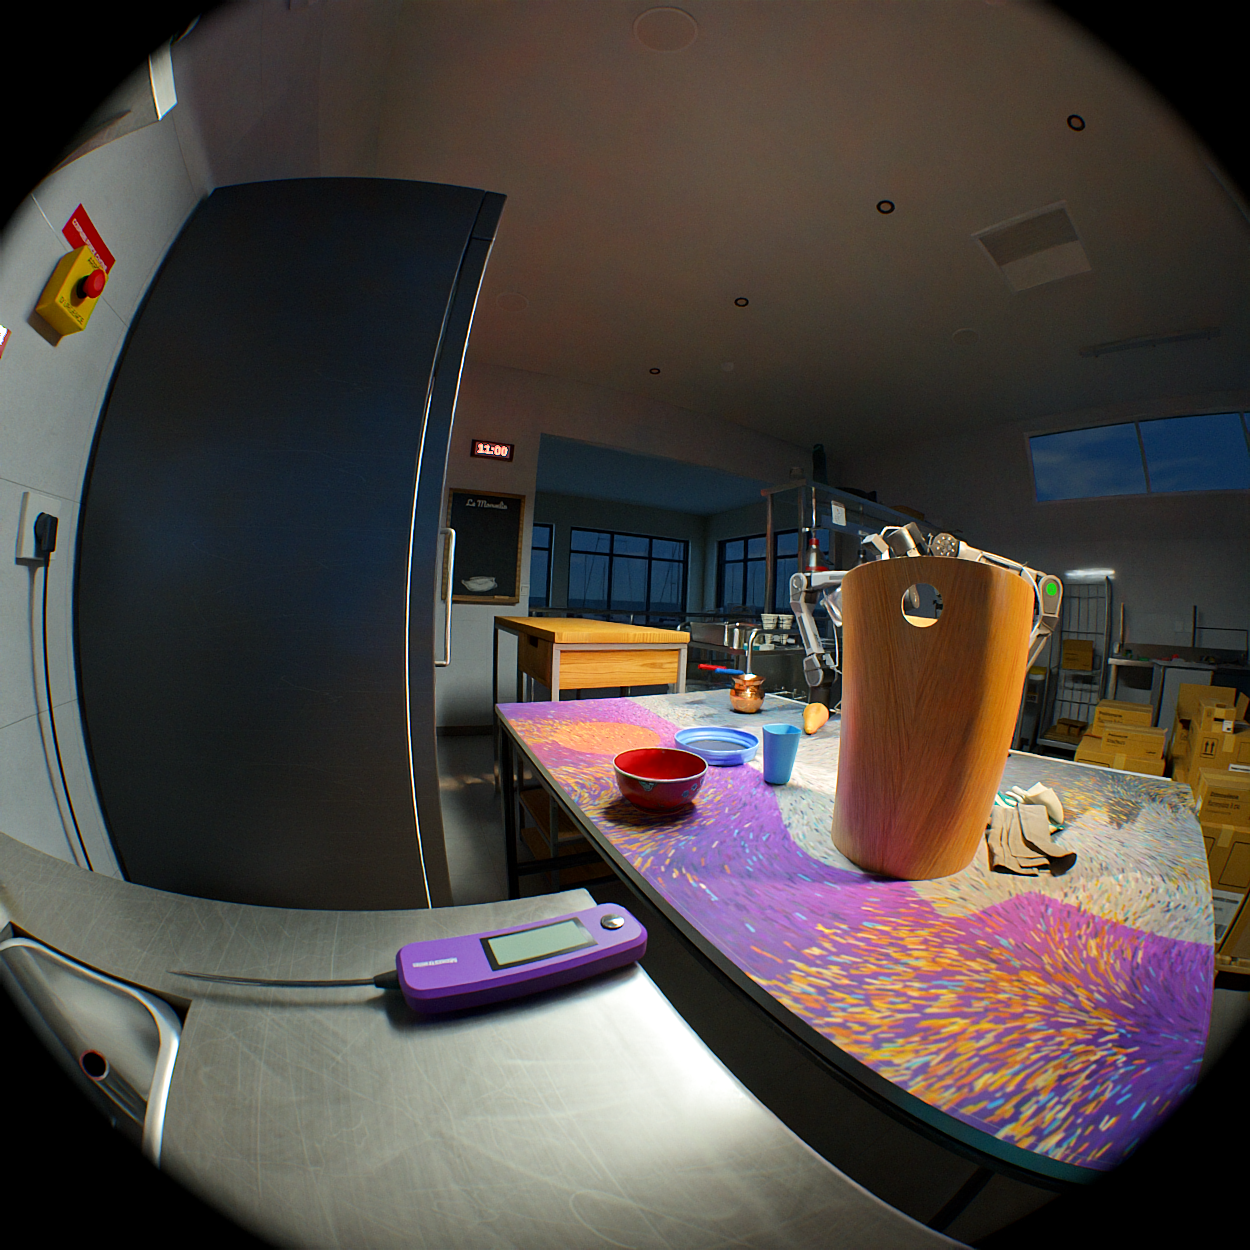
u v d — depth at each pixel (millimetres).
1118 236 653
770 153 1127
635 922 188
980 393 2717
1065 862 317
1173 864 199
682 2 415
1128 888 218
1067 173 544
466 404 3084
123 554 333
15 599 148
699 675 6799
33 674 181
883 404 3356
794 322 2424
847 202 1316
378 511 524
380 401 512
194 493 391
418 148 1022
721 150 1153
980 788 370
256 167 368
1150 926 144
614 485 7040
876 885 393
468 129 981
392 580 537
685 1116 83
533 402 3328
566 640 1344
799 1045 226
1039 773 616
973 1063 127
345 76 388
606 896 1395
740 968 291
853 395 3304
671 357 3063
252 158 333
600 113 977
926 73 462
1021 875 335
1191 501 1459
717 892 412
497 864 1536
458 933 180
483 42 542
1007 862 359
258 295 394
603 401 3606
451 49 541
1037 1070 89
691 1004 871
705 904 391
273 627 460
